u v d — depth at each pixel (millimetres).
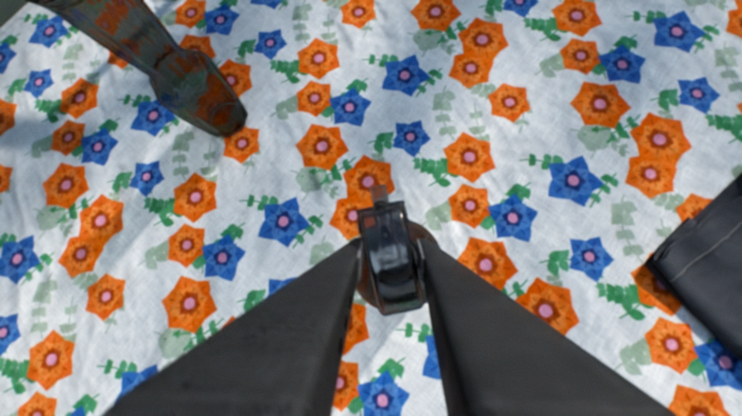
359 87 448
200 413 59
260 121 448
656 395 337
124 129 463
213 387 65
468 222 394
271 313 93
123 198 438
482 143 415
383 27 467
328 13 480
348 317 114
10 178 460
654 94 412
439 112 430
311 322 89
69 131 470
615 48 430
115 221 431
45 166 459
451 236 391
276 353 75
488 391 64
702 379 337
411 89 441
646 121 404
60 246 430
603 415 59
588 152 401
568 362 73
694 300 342
